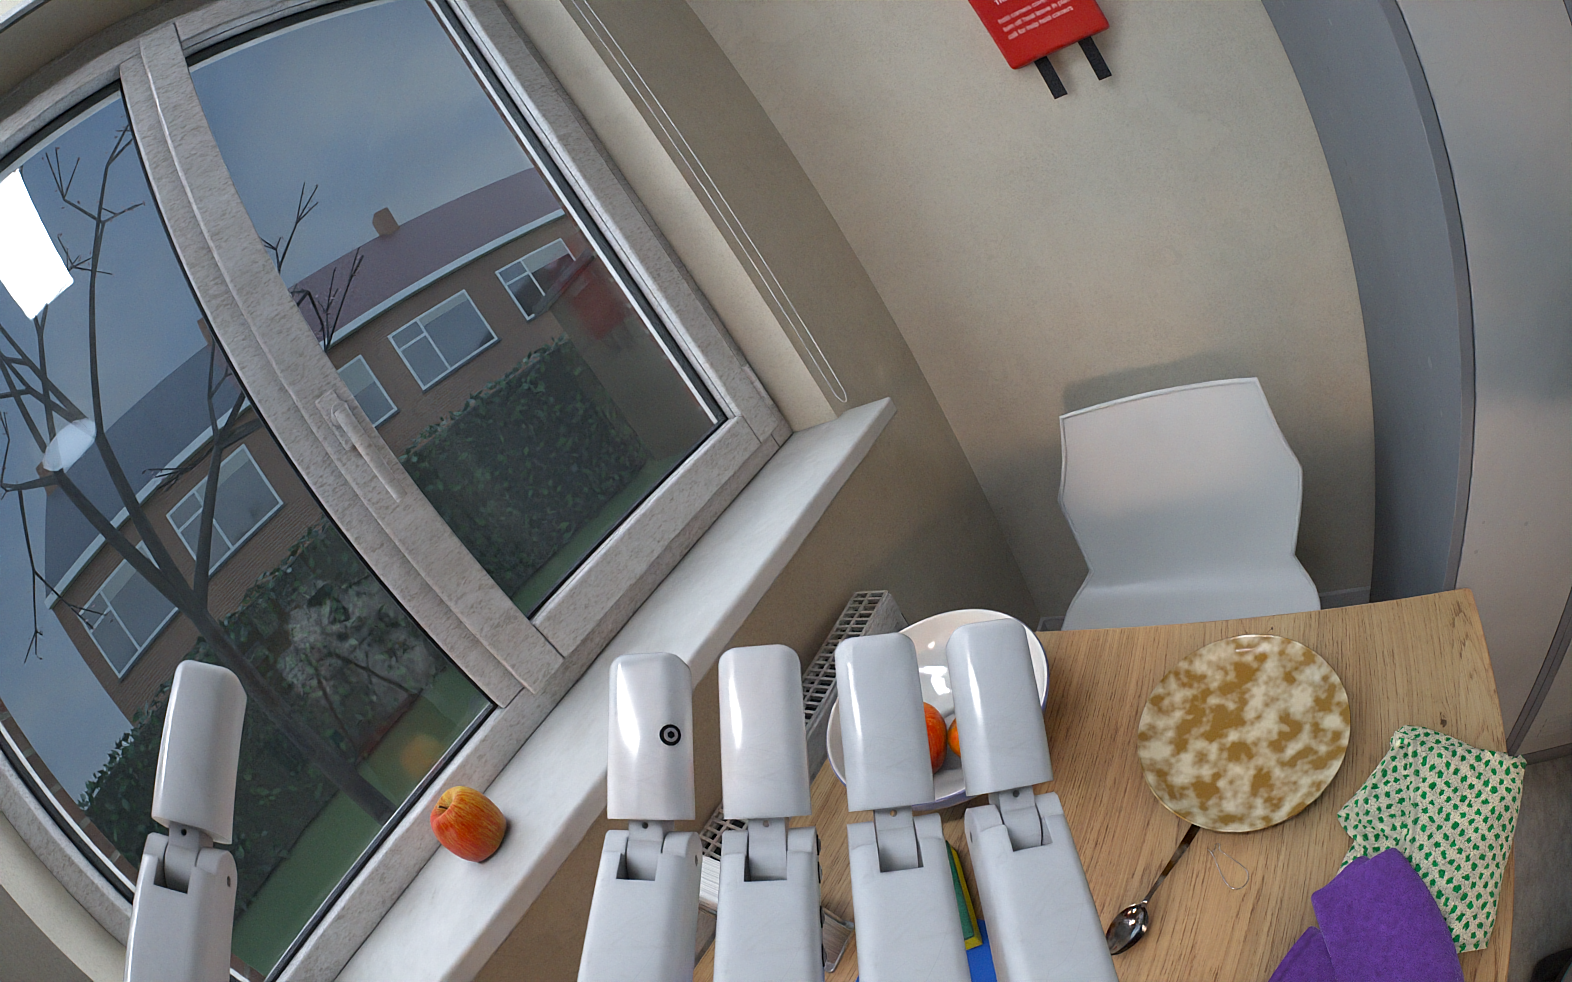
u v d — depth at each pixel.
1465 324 0.274
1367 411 0.705
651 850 0.080
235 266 0.420
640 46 0.781
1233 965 0.238
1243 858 0.299
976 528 1.283
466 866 0.476
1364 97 0.298
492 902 0.410
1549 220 0.148
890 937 0.064
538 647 0.657
